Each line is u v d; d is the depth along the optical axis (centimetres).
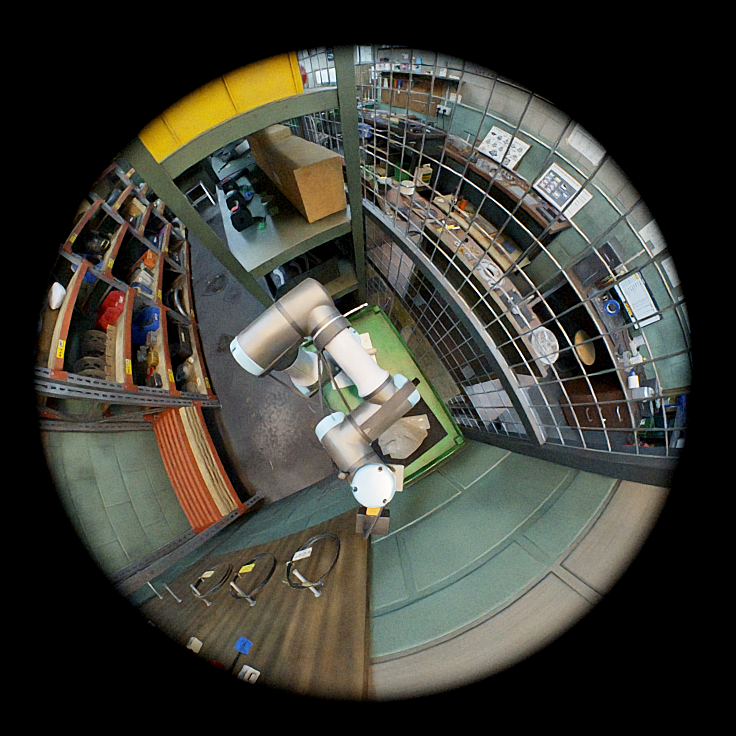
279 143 33.1
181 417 103.0
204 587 30.2
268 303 55.2
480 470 43.3
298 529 64.1
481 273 64.7
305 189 33.2
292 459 138.0
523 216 117.0
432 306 65.0
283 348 26.8
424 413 63.7
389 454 61.6
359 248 54.5
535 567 12.5
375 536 40.7
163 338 106.9
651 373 58.3
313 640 13.2
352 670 7.2
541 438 30.0
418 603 17.1
